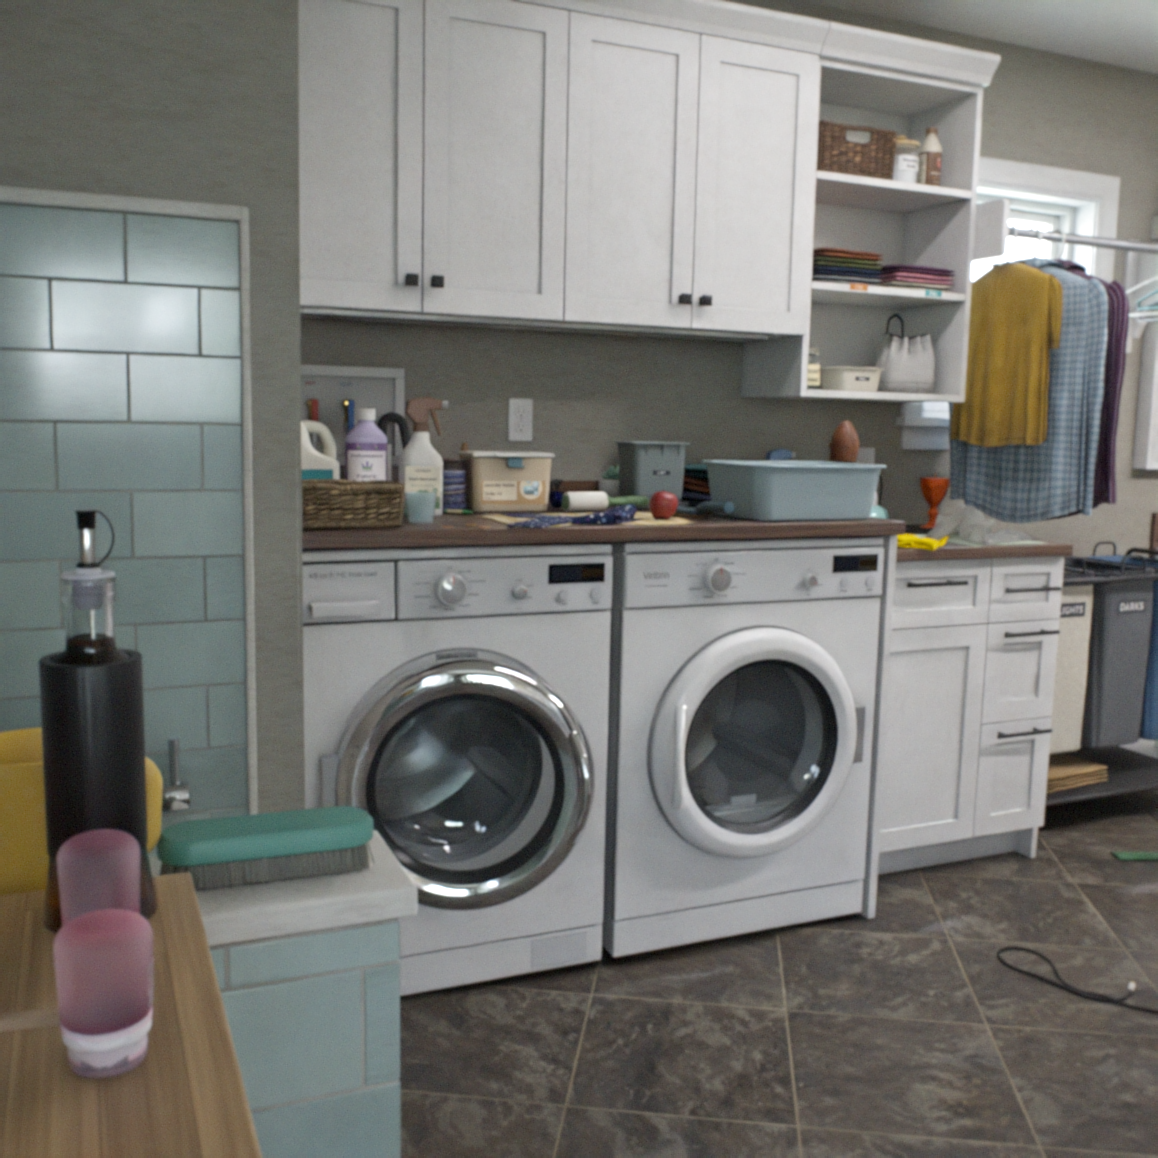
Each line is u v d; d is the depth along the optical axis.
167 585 1.709
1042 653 3.189
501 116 2.669
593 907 2.551
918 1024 2.364
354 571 2.234
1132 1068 2.210
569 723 2.288
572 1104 2.062
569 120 2.727
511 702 2.266
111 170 1.616
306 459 2.430
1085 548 4.020
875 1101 2.089
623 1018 2.367
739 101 2.908
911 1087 2.135
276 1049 0.859
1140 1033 2.340
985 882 3.118
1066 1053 2.261
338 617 2.233
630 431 3.260
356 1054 0.885
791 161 2.990
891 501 3.657
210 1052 0.575
